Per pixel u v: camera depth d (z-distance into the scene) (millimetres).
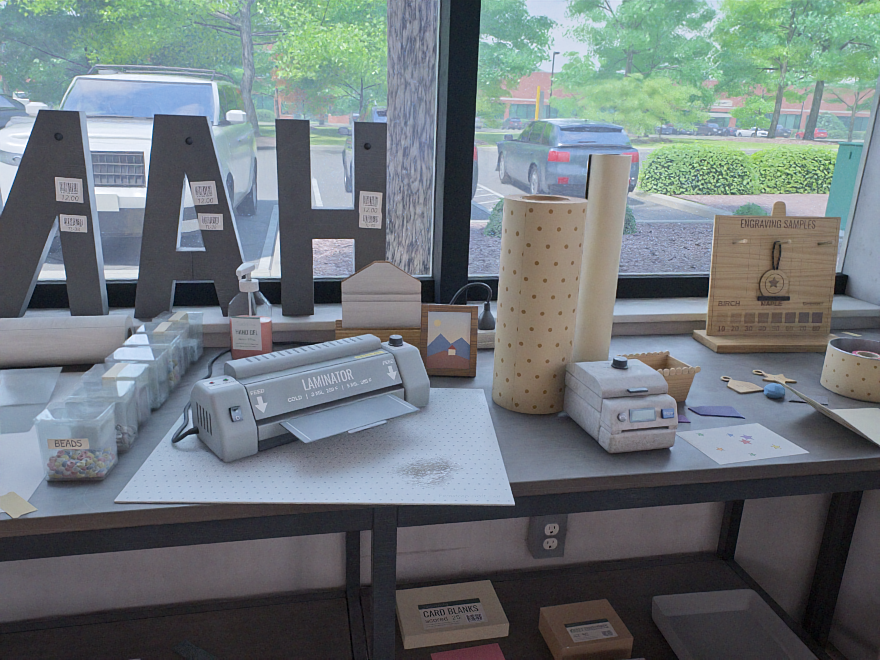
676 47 30980
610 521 1641
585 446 949
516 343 1026
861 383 1144
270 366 936
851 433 1022
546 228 964
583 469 885
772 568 1788
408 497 799
